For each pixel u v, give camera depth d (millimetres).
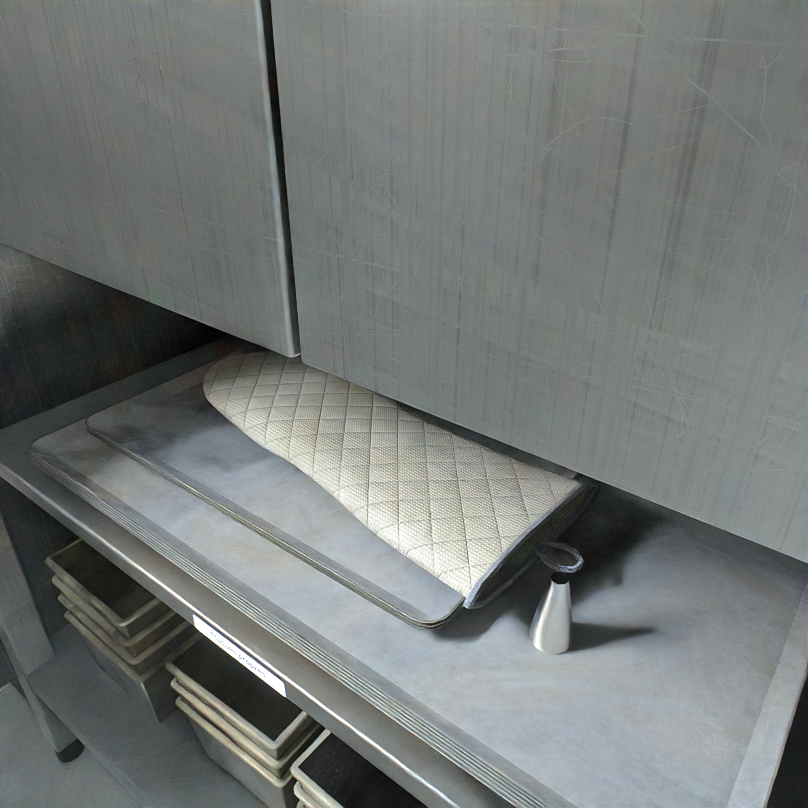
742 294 125
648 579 469
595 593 458
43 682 728
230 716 541
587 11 122
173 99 202
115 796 793
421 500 484
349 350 198
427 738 369
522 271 152
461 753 354
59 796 793
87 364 761
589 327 147
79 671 741
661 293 134
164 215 228
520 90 136
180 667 593
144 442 597
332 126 169
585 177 134
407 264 172
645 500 545
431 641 423
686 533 511
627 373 146
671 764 355
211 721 585
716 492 144
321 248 188
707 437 141
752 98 112
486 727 373
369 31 151
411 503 481
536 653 415
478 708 383
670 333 137
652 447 150
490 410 174
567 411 160
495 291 159
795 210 115
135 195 234
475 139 146
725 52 112
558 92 131
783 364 126
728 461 140
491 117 142
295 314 212
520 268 152
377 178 167
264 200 195
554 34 127
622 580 468
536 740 366
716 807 336
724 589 462
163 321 822
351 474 514
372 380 197
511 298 157
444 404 183
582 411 157
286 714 637
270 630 436
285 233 198
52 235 284
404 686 395
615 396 150
